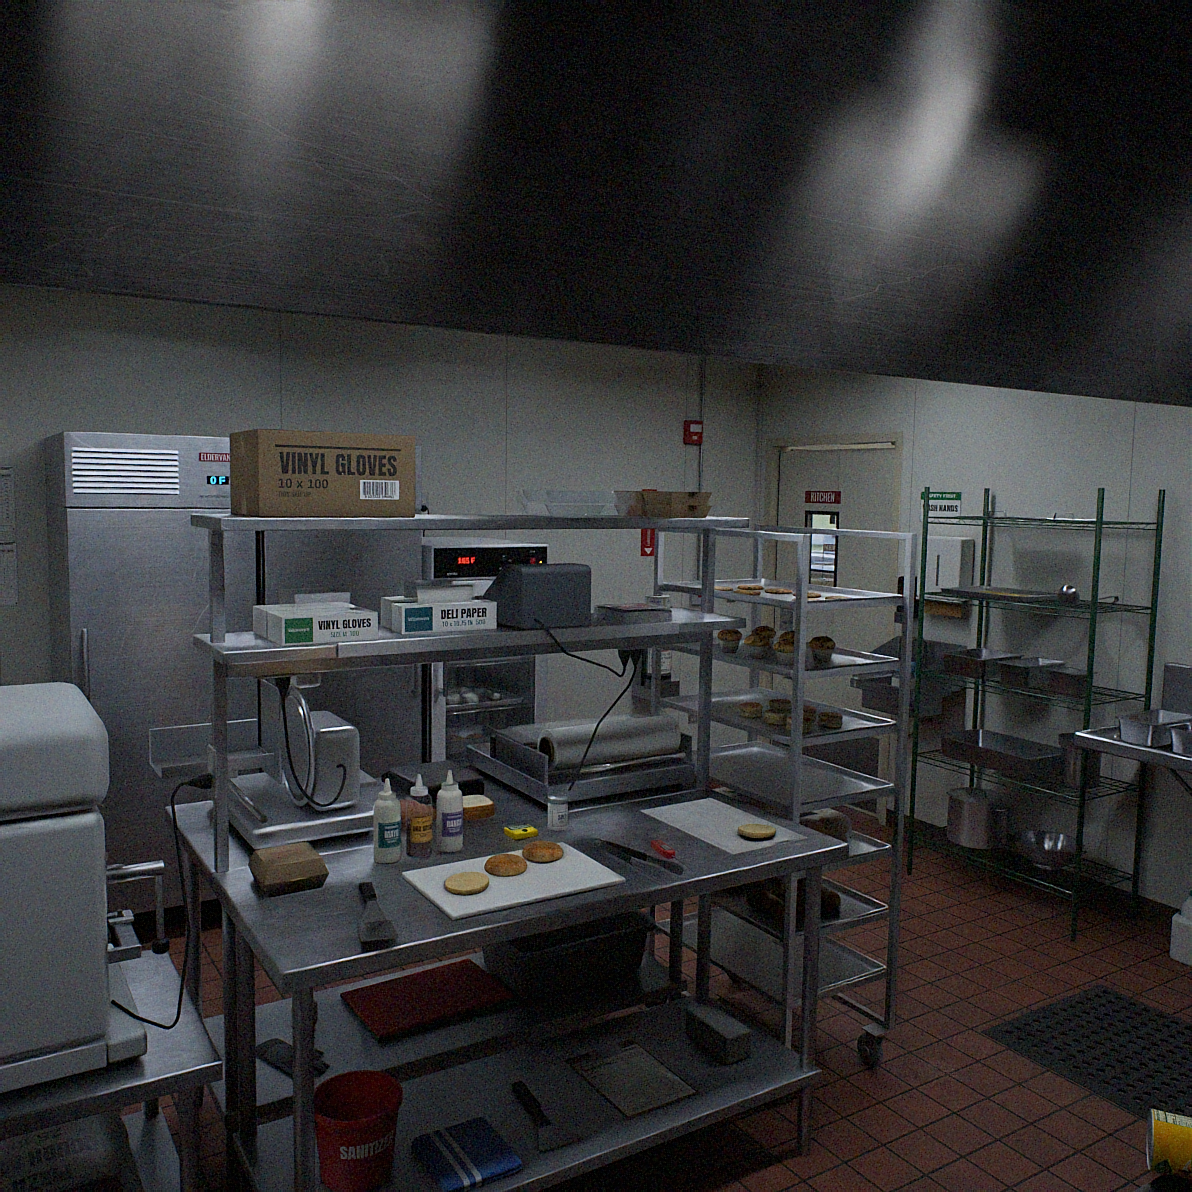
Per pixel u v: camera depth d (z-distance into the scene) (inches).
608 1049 116.47
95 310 181.14
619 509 126.33
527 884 96.63
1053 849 188.34
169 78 37.22
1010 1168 113.36
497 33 43.65
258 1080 110.27
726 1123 120.59
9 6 34.49
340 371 204.80
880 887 194.13
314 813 108.68
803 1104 114.19
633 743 127.23
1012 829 203.14
